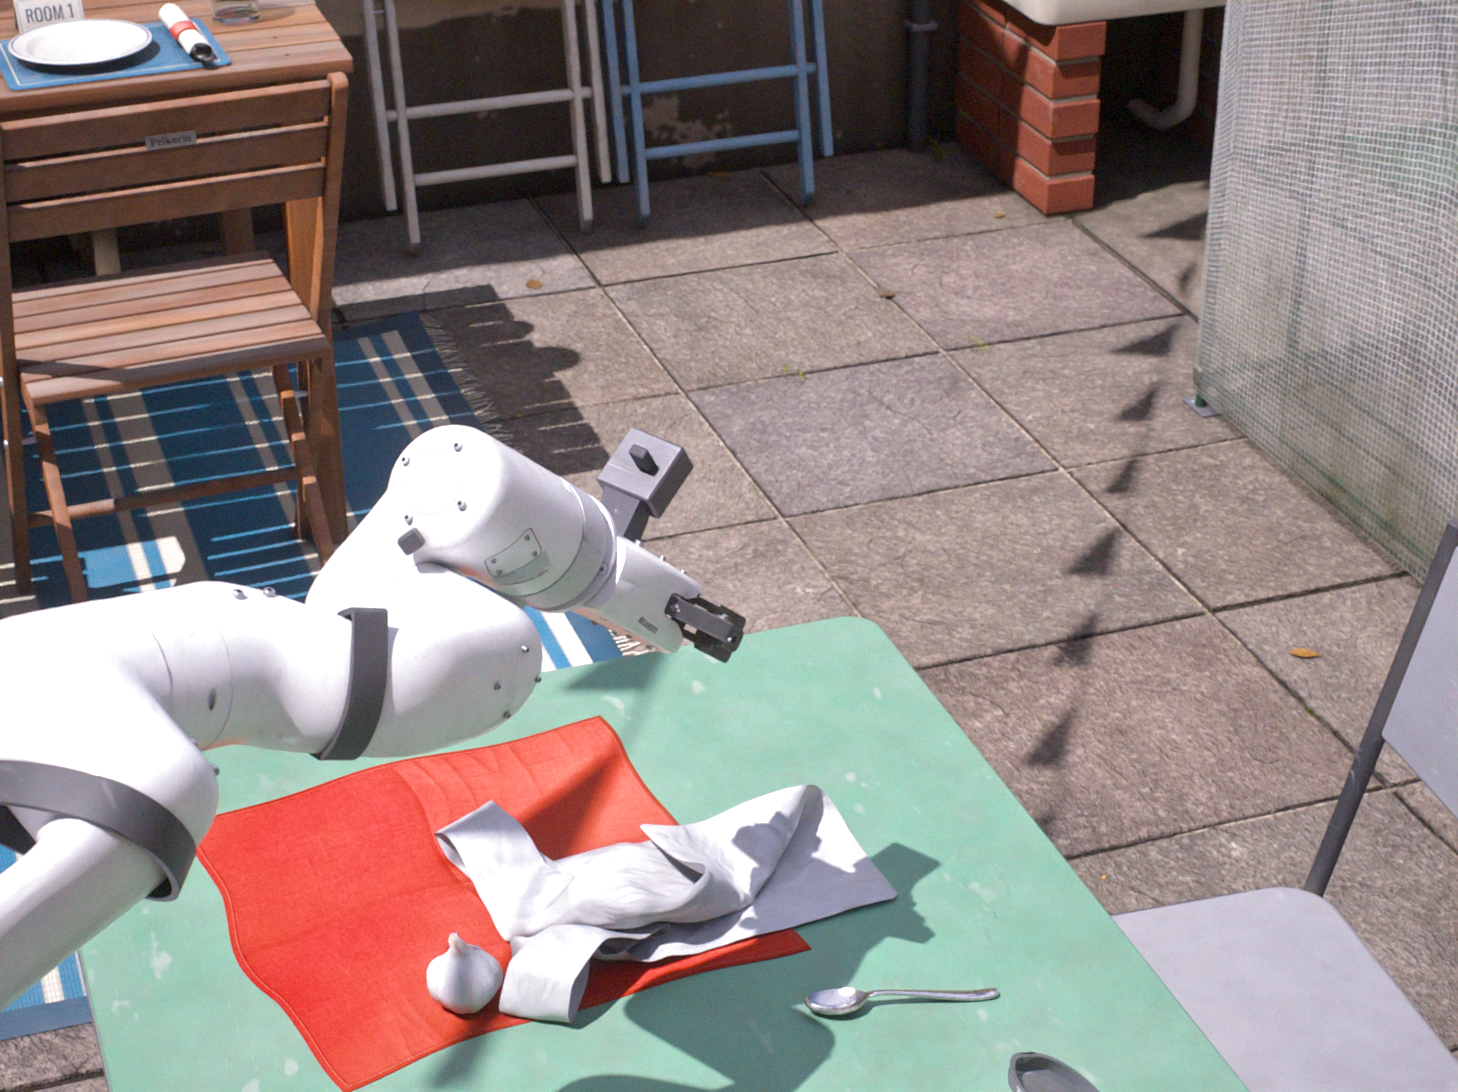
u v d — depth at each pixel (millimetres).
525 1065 1741
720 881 1850
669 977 1820
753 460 4141
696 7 5095
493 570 1484
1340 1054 2173
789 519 3969
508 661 1421
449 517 1441
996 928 1869
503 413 4292
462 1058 1747
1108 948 1849
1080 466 4126
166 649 1283
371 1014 1786
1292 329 3959
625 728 2101
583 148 4902
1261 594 3765
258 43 3589
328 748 1366
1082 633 3672
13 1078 2851
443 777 2038
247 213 4315
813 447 4180
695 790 2023
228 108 3127
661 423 4258
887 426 4245
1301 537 3914
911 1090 1718
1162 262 4839
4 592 3775
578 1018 1783
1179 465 4121
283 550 3881
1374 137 3668
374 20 4710
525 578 1504
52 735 1213
